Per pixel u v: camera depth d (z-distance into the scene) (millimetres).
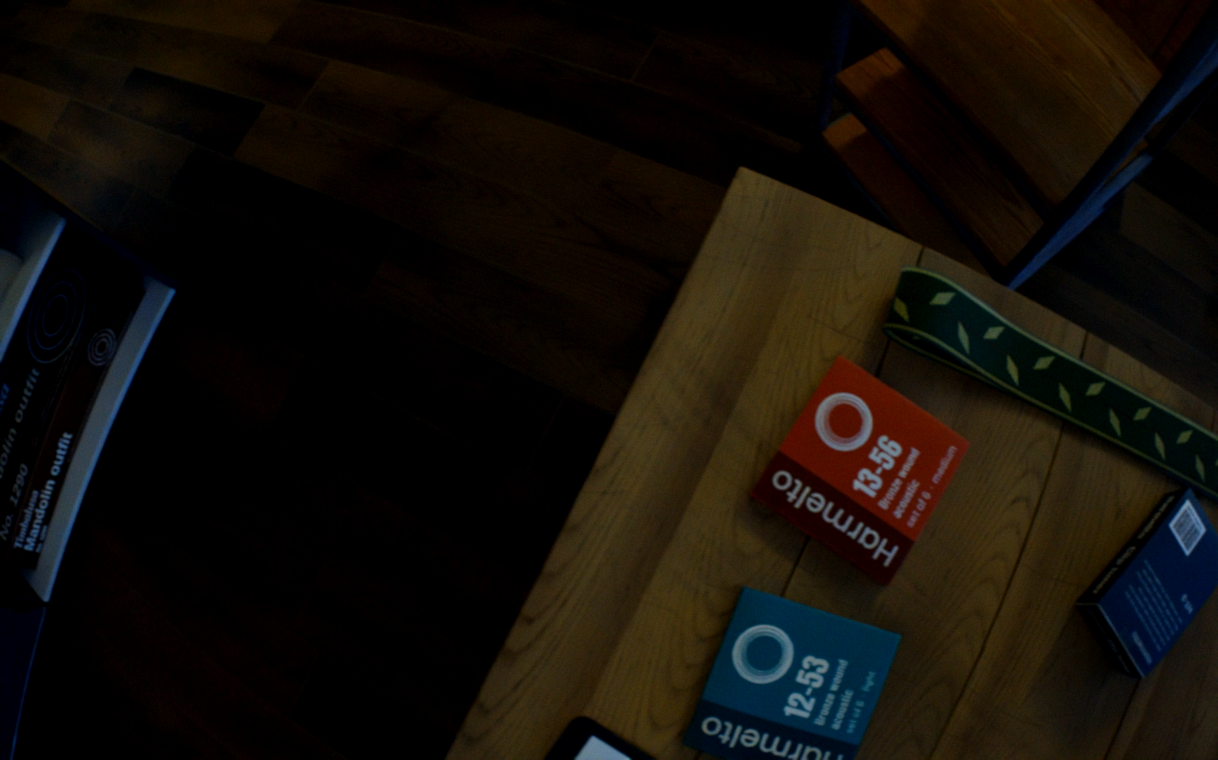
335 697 1266
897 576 471
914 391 500
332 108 1585
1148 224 1310
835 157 1370
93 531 1403
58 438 1272
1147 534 425
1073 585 451
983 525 471
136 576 1366
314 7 1688
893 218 1313
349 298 1456
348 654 1284
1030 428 483
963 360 480
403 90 1571
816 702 446
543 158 1483
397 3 1649
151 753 1265
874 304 518
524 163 1485
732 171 1432
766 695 451
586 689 476
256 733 1261
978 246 1102
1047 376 485
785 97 1462
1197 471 450
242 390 1436
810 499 479
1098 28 918
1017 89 902
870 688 444
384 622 1293
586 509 506
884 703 451
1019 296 507
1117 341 1262
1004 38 925
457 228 1465
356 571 1321
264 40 1682
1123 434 467
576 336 1383
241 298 1489
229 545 1360
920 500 470
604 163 1465
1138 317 1267
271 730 1260
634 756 458
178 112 1663
